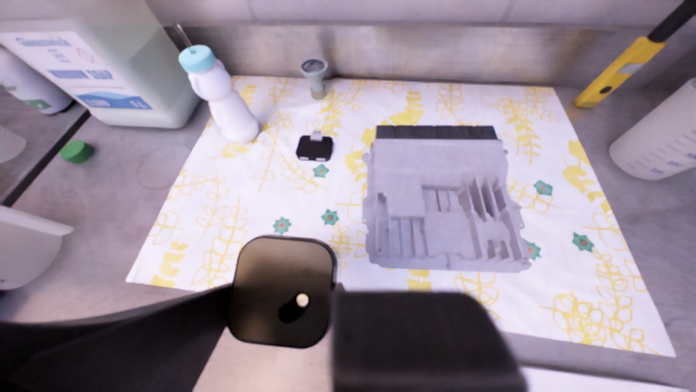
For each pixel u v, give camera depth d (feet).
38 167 1.344
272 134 1.322
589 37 1.142
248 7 1.272
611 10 1.080
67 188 1.223
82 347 0.183
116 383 0.210
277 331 0.372
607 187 1.050
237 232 1.043
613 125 1.223
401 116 1.335
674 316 0.795
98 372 0.195
